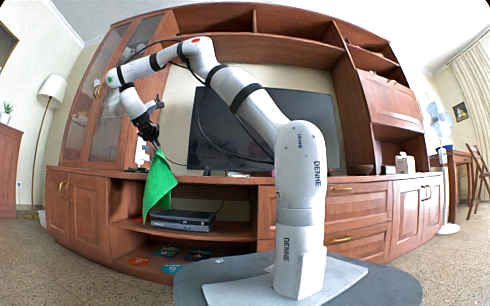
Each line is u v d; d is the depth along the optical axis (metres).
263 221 0.630
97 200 0.606
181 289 0.250
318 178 0.258
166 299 0.492
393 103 0.912
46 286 0.193
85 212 0.588
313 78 1.350
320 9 1.316
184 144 1.188
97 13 1.005
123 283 0.512
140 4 1.146
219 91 0.381
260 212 0.637
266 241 0.615
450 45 0.782
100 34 1.355
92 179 0.623
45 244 0.461
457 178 1.257
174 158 1.166
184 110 1.239
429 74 1.610
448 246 0.442
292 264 0.239
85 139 0.768
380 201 0.662
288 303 0.206
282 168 0.278
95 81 0.954
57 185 0.602
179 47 0.397
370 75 0.943
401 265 0.555
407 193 0.681
